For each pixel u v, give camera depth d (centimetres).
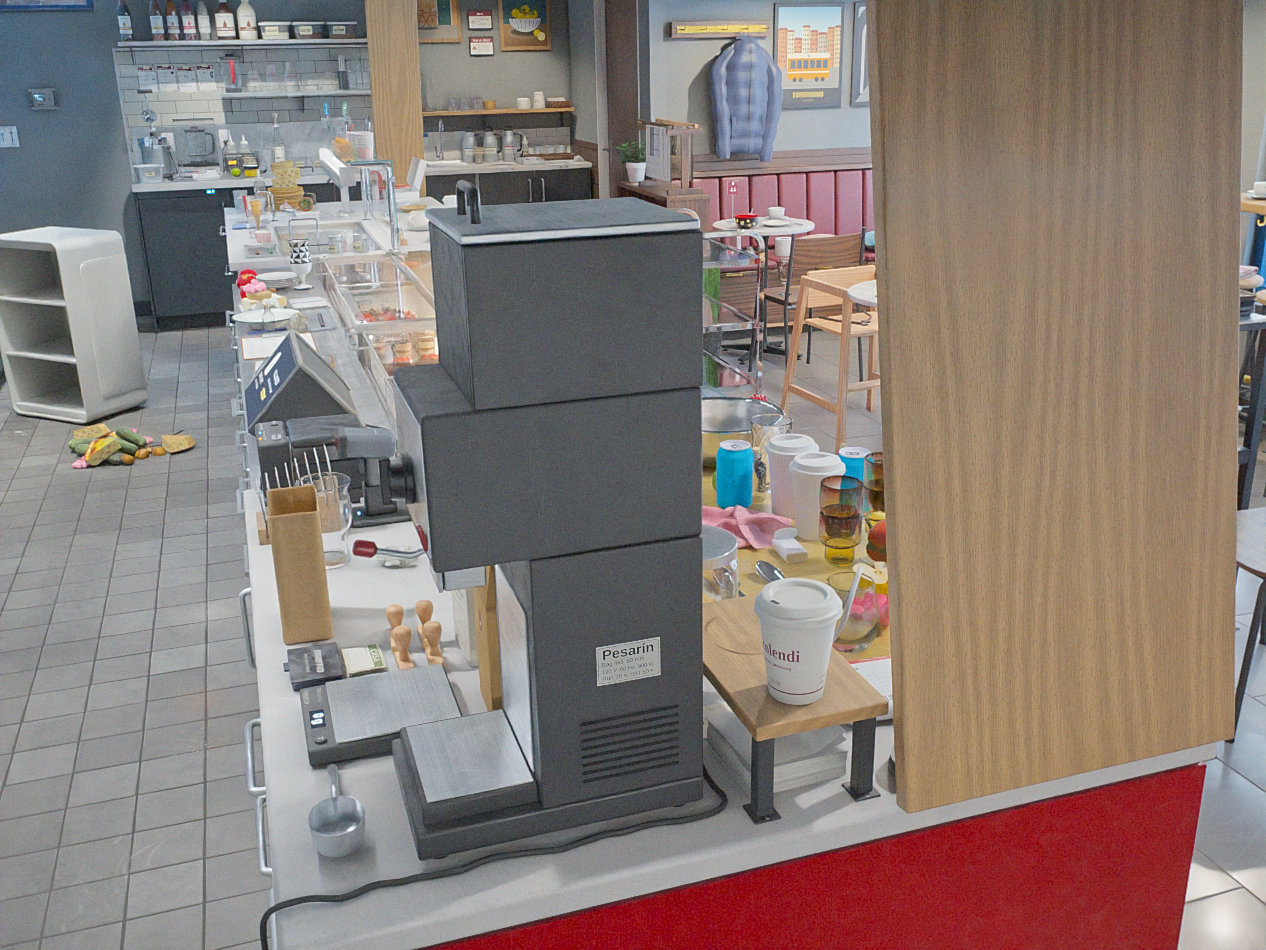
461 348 115.4
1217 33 129.8
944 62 120.2
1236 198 133.7
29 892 257.9
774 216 670.4
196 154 768.3
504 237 108.7
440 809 126.8
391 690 155.9
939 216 122.5
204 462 526.2
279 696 160.9
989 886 144.8
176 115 790.4
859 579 165.7
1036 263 126.8
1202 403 136.2
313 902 121.9
